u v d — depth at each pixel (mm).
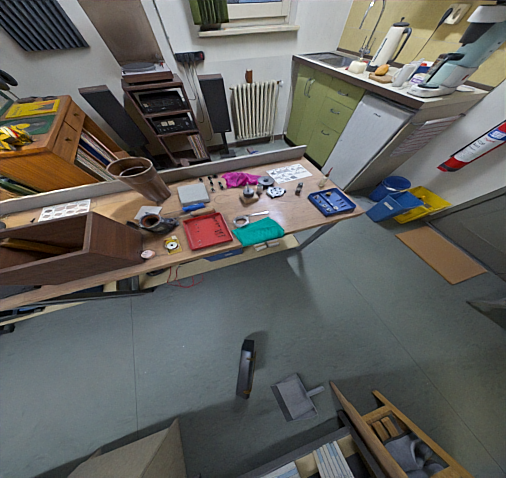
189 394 866
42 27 973
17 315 807
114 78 1277
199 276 1220
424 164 1292
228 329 1028
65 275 387
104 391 878
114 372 921
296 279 1196
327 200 572
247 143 2206
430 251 1294
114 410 837
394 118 987
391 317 1051
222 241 478
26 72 1129
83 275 422
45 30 983
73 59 1134
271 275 1216
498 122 911
